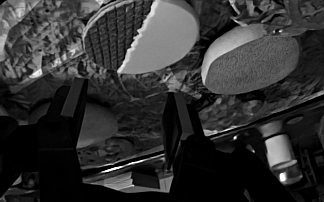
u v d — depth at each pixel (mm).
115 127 380
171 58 287
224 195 120
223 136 545
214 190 90
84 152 473
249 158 113
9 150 102
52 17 227
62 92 140
